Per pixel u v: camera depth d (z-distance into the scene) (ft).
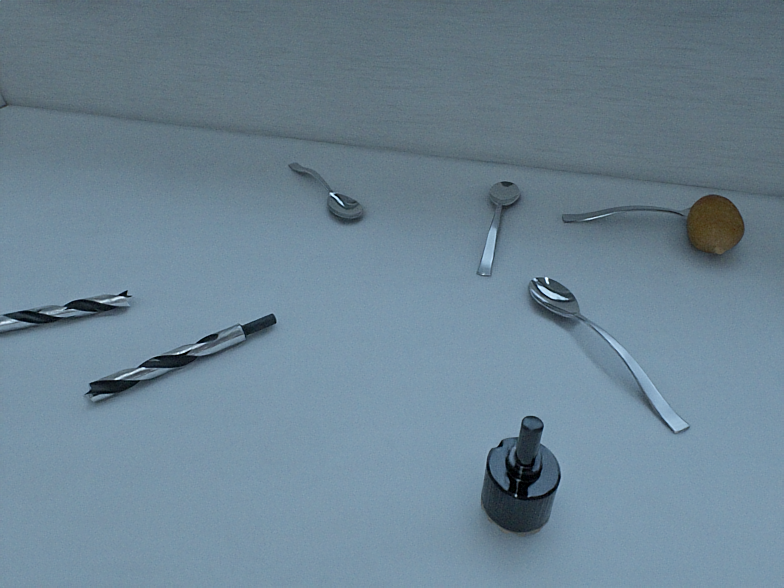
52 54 2.842
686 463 1.176
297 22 2.273
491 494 1.037
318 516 1.114
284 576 1.024
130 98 2.842
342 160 2.418
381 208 2.076
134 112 2.892
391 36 2.173
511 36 2.019
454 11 2.034
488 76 2.137
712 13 1.767
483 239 1.884
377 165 2.366
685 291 1.624
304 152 2.500
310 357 1.471
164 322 1.607
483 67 2.123
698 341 1.460
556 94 2.090
